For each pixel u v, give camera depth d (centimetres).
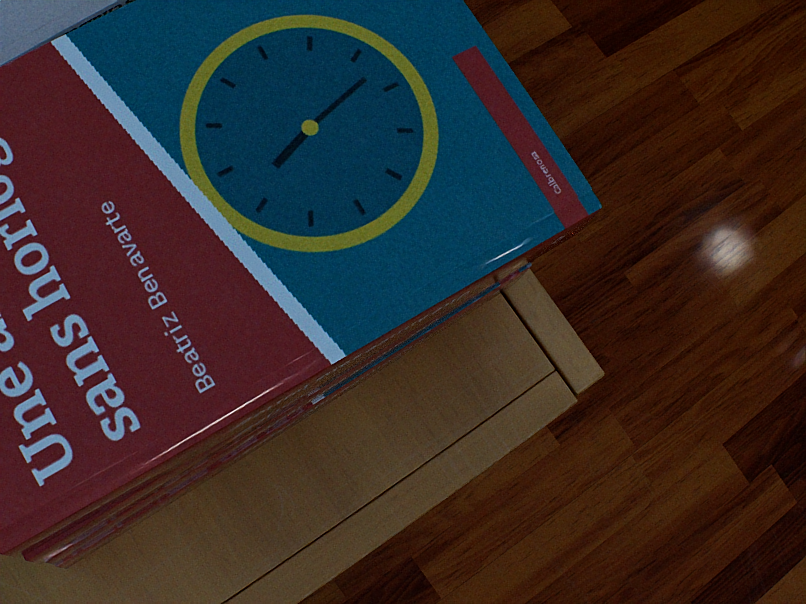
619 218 141.5
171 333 34.7
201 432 34.0
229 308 35.2
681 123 147.2
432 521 126.5
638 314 138.1
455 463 47.5
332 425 47.1
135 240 35.3
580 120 144.5
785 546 132.8
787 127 150.4
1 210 34.8
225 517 45.2
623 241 140.6
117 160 35.9
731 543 131.8
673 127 146.8
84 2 46.4
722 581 130.2
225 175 36.4
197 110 36.9
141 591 43.7
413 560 124.9
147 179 35.9
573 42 147.9
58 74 36.4
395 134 37.9
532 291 50.5
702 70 150.4
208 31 37.8
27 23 45.6
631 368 135.9
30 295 34.2
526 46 146.4
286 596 44.7
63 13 46.1
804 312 142.5
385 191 37.2
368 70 38.4
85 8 46.3
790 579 131.7
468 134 38.4
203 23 37.8
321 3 38.8
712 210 144.3
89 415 33.5
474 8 146.7
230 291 35.4
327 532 45.8
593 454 132.0
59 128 35.9
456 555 125.9
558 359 49.8
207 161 36.5
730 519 132.6
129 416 33.7
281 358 35.1
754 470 135.0
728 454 135.0
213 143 36.7
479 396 48.5
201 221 35.9
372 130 37.8
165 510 44.9
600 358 135.6
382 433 47.3
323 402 45.5
